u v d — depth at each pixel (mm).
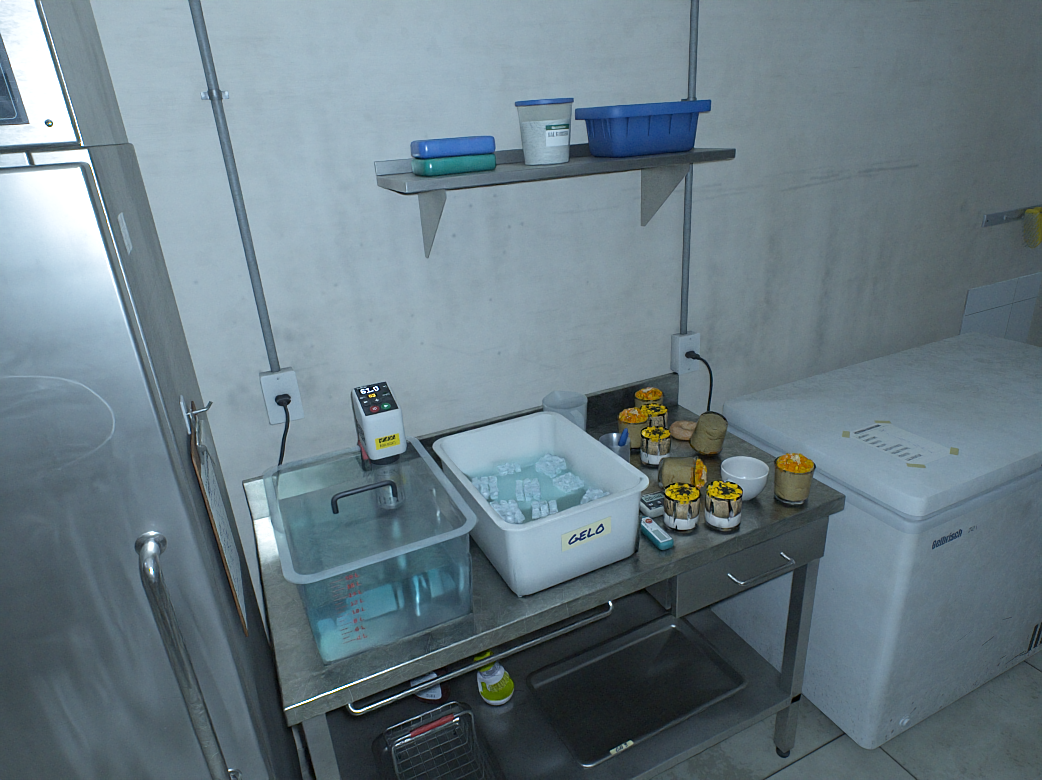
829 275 2163
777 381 2222
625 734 1670
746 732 1927
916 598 1592
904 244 2270
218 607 853
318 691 1070
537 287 1716
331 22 1322
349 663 1122
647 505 1472
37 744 802
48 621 760
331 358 1545
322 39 1325
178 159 1287
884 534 1552
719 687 1786
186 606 825
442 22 1410
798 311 2156
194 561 811
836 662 1786
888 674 1661
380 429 1320
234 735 916
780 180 1945
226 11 1243
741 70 1765
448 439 1509
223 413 1481
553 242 1693
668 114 1494
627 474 1336
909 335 2446
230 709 900
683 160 1505
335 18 1323
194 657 852
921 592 1593
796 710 1777
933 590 1615
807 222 2045
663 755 1610
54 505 723
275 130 1342
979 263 2485
